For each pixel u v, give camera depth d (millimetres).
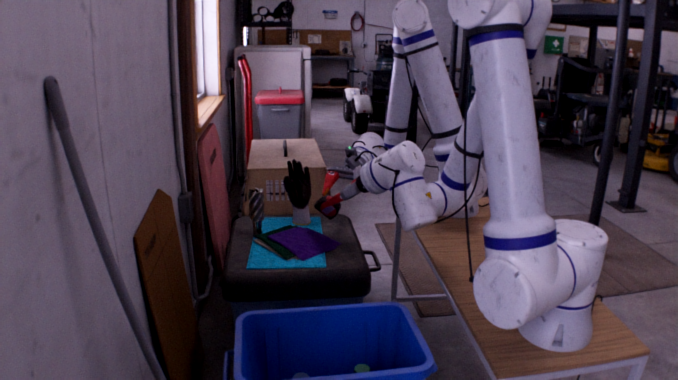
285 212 1957
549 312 1094
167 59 1763
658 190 4345
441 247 1651
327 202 1477
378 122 7140
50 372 735
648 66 3432
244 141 4125
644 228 3422
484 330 1183
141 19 1384
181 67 1977
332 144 5752
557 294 959
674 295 2460
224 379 893
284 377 1074
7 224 638
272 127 3552
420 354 922
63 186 854
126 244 1244
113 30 1131
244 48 3951
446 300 2476
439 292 2553
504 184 952
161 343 1420
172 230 1727
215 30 3235
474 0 909
